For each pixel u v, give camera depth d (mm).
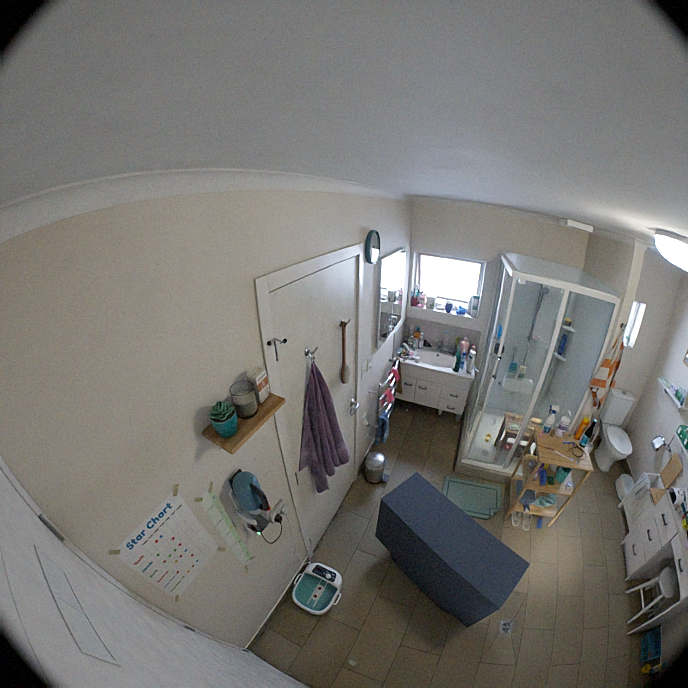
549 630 981
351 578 1665
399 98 225
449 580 1191
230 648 795
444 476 2519
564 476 1697
